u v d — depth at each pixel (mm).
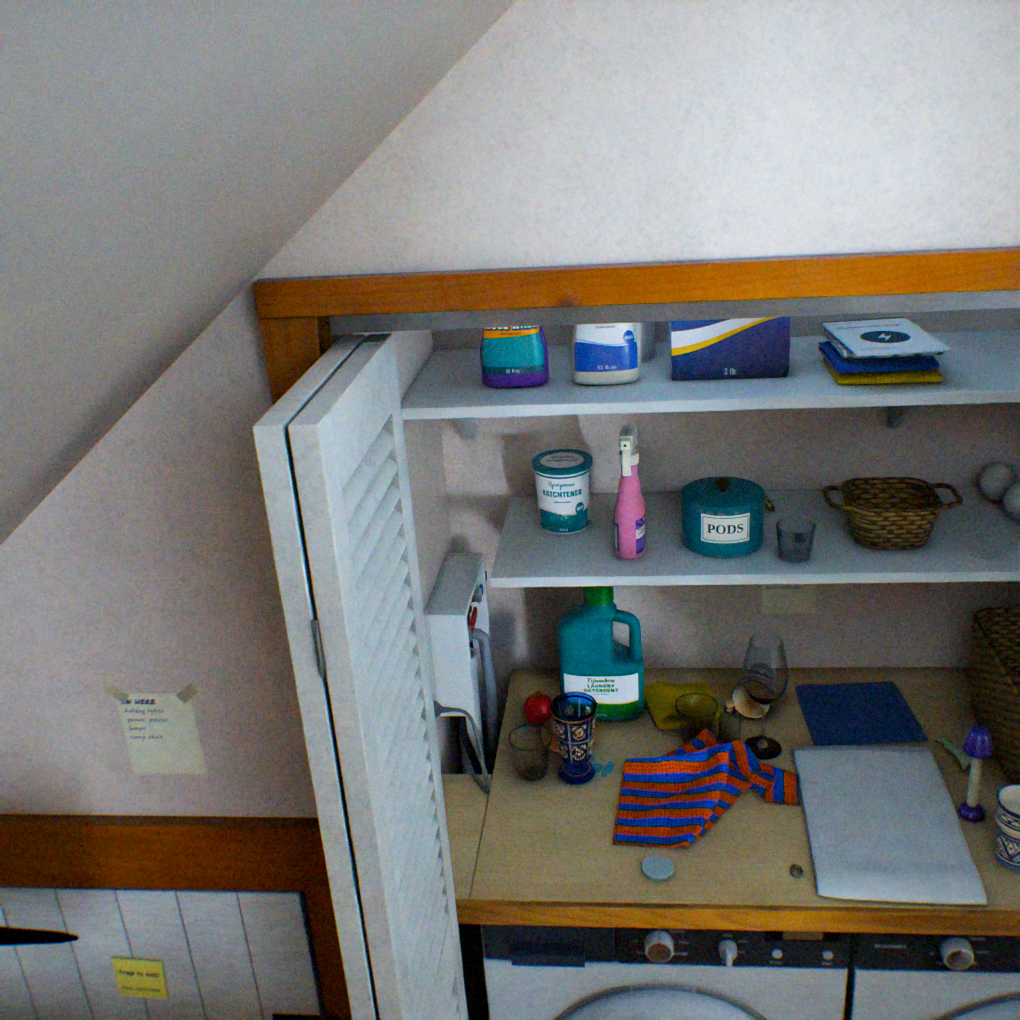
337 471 966
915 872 1624
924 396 1586
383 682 1142
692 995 1741
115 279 578
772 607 2148
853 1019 1750
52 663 1378
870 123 1037
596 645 1988
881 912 1574
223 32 381
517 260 1120
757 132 1049
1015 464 1987
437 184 1096
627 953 1731
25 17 252
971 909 1571
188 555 1297
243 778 1426
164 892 1495
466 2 780
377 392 1122
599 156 1071
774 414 1989
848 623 2149
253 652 1345
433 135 1077
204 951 1534
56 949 1558
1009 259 1054
